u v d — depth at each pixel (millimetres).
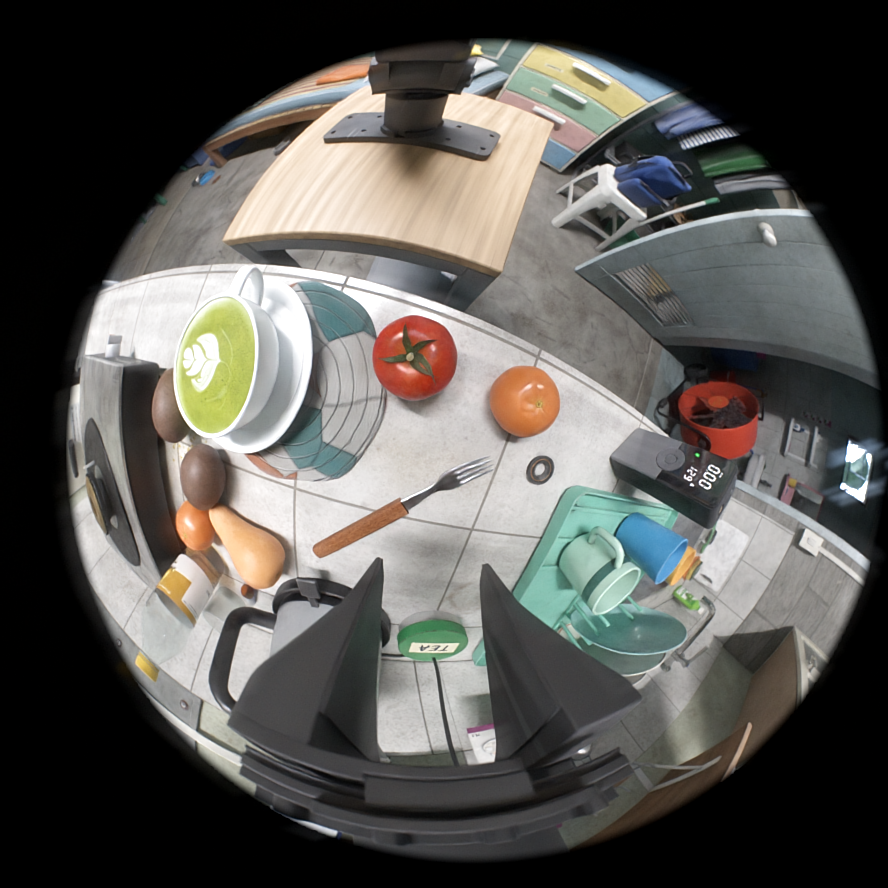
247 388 107
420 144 97
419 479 231
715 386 1123
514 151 122
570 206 693
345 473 206
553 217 832
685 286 602
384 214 131
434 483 237
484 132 97
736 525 572
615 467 291
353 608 56
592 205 612
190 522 122
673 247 449
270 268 124
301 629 164
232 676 105
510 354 219
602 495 270
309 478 196
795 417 713
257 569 146
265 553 160
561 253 915
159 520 99
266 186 65
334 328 166
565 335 1059
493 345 212
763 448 1073
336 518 218
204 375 89
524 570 314
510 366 222
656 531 272
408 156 105
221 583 186
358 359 181
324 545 205
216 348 88
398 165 108
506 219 158
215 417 101
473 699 279
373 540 237
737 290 384
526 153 125
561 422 257
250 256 127
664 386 1370
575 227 875
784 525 337
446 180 129
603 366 1170
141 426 68
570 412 256
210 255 367
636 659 253
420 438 220
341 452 199
